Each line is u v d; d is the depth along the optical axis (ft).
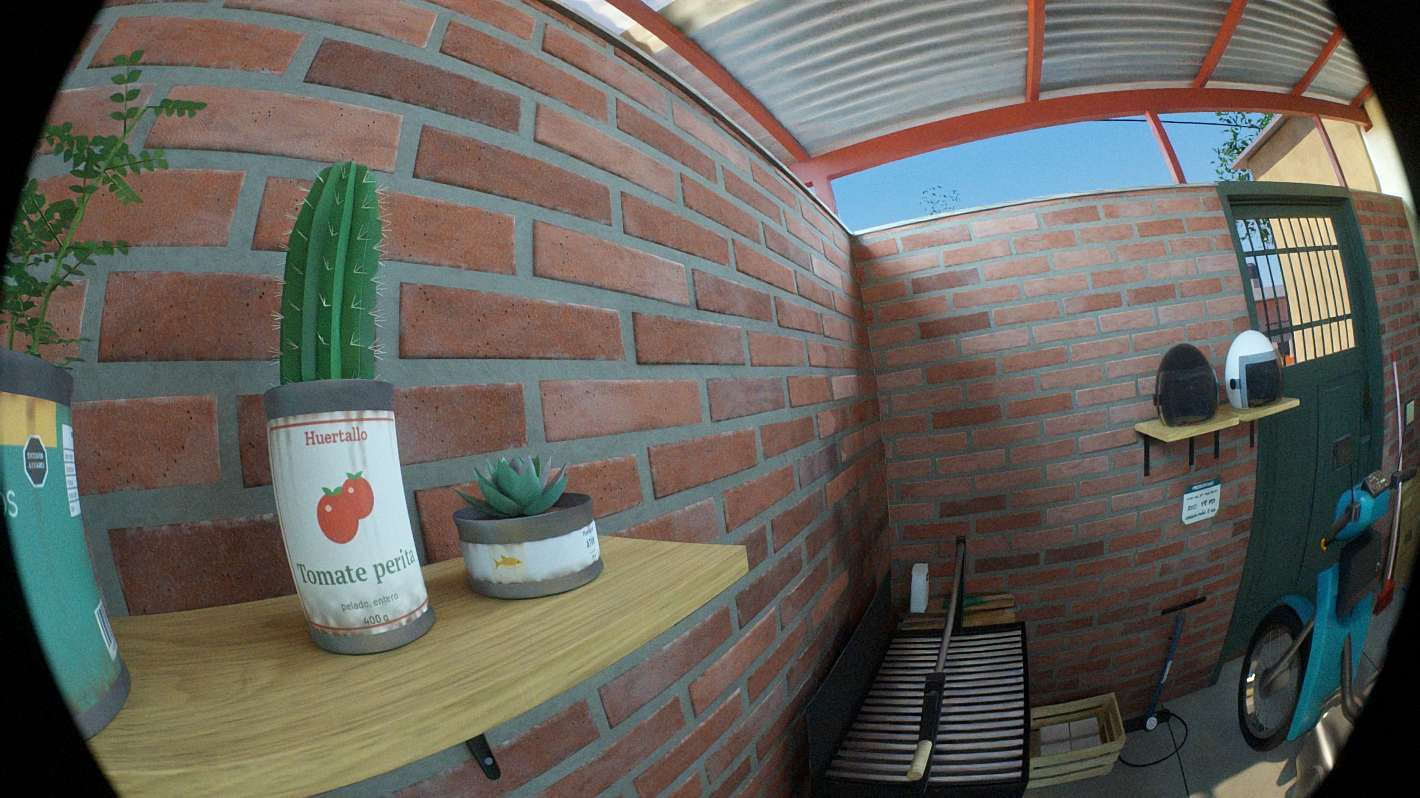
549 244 1.297
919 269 4.539
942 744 2.028
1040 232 3.764
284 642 0.338
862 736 2.415
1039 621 3.743
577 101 1.439
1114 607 3.197
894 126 4.845
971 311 4.269
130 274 0.210
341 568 0.395
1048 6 2.134
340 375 0.472
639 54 1.757
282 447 0.376
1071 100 3.346
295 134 0.559
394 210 0.848
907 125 4.786
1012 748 1.890
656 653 1.436
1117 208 3.173
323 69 0.578
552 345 1.278
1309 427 1.480
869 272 4.844
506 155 1.160
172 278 0.325
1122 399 3.328
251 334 0.526
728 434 2.043
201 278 0.399
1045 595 3.734
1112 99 2.988
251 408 0.521
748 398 2.253
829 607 2.894
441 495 0.908
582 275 1.408
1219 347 2.488
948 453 4.445
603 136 1.552
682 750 1.416
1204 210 2.401
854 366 4.101
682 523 1.678
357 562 0.414
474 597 0.655
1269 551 1.836
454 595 0.658
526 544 0.669
